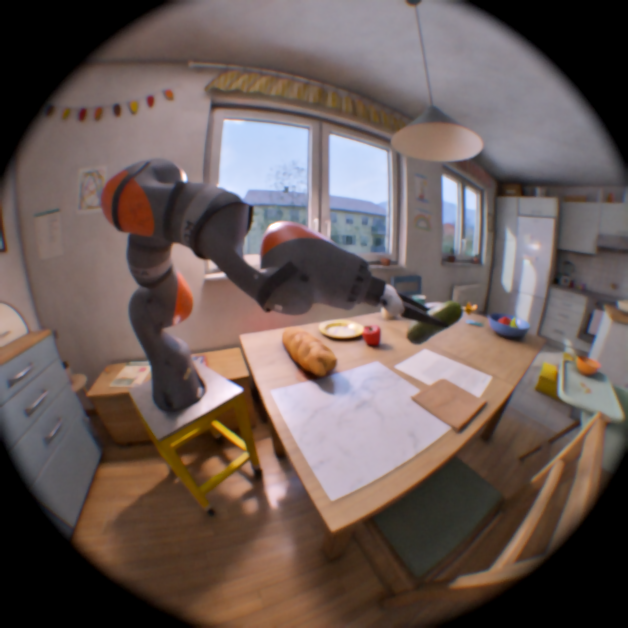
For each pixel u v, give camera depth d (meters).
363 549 0.466
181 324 1.292
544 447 0.618
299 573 0.469
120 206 0.272
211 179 1.200
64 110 0.516
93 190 0.795
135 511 0.569
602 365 0.760
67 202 0.725
